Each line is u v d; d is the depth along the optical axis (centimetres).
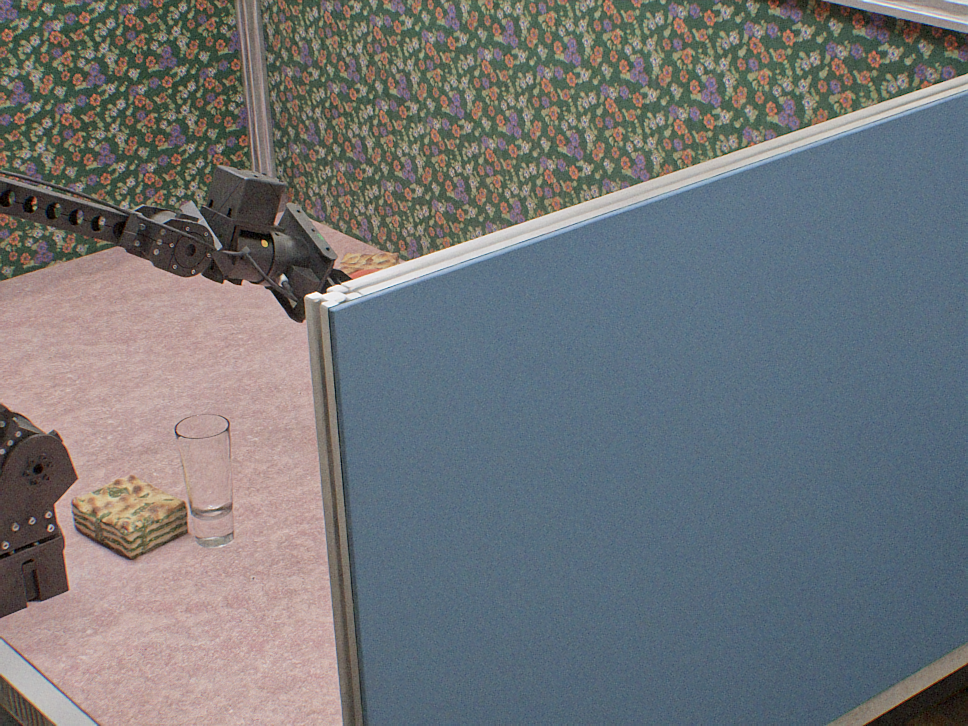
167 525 218.0
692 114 233.6
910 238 168.4
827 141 157.5
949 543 186.7
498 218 270.6
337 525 139.8
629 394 151.6
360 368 133.5
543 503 149.1
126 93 295.9
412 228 288.2
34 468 204.6
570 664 156.8
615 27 239.8
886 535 179.6
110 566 214.8
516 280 140.3
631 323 149.3
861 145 160.4
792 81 219.1
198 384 256.3
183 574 212.6
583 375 147.7
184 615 205.0
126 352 266.6
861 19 208.5
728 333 156.9
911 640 187.6
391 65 279.9
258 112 308.5
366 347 133.3
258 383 255.8
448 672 148.1
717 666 169.3
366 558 139.2
